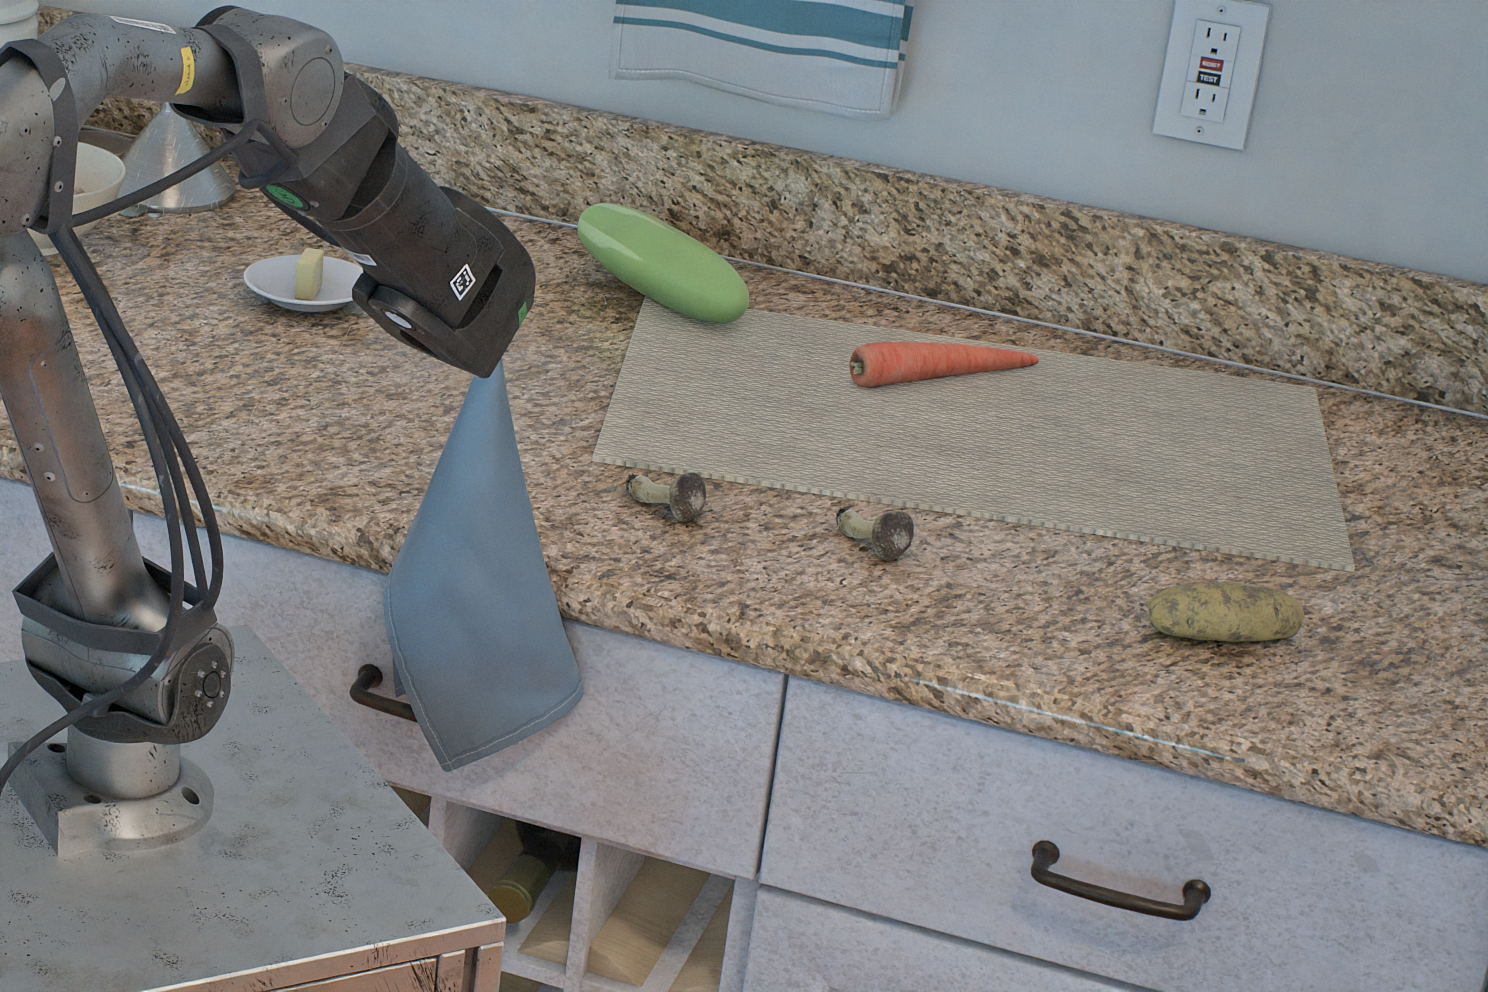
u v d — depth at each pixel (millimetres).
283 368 2245
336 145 1669
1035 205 2391
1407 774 1795
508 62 2551
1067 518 2084
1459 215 2282
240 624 2096
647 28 2411
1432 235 2296
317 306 2322
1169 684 1880
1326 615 1981
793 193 2469
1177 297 2372
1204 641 1936
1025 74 2377
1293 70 2292
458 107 2561
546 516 2043
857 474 2129
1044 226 2394
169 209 2525
